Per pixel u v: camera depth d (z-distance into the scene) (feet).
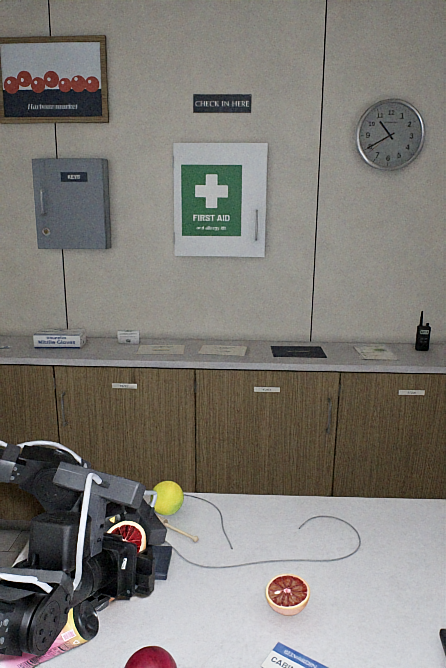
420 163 7.567
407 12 7.080
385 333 8.219
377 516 3.675
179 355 7.475
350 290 8.074
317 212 7.824
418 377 7.148
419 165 7.575
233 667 2.456
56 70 7.413
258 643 2.596
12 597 1.674
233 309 8.227
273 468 7.581
